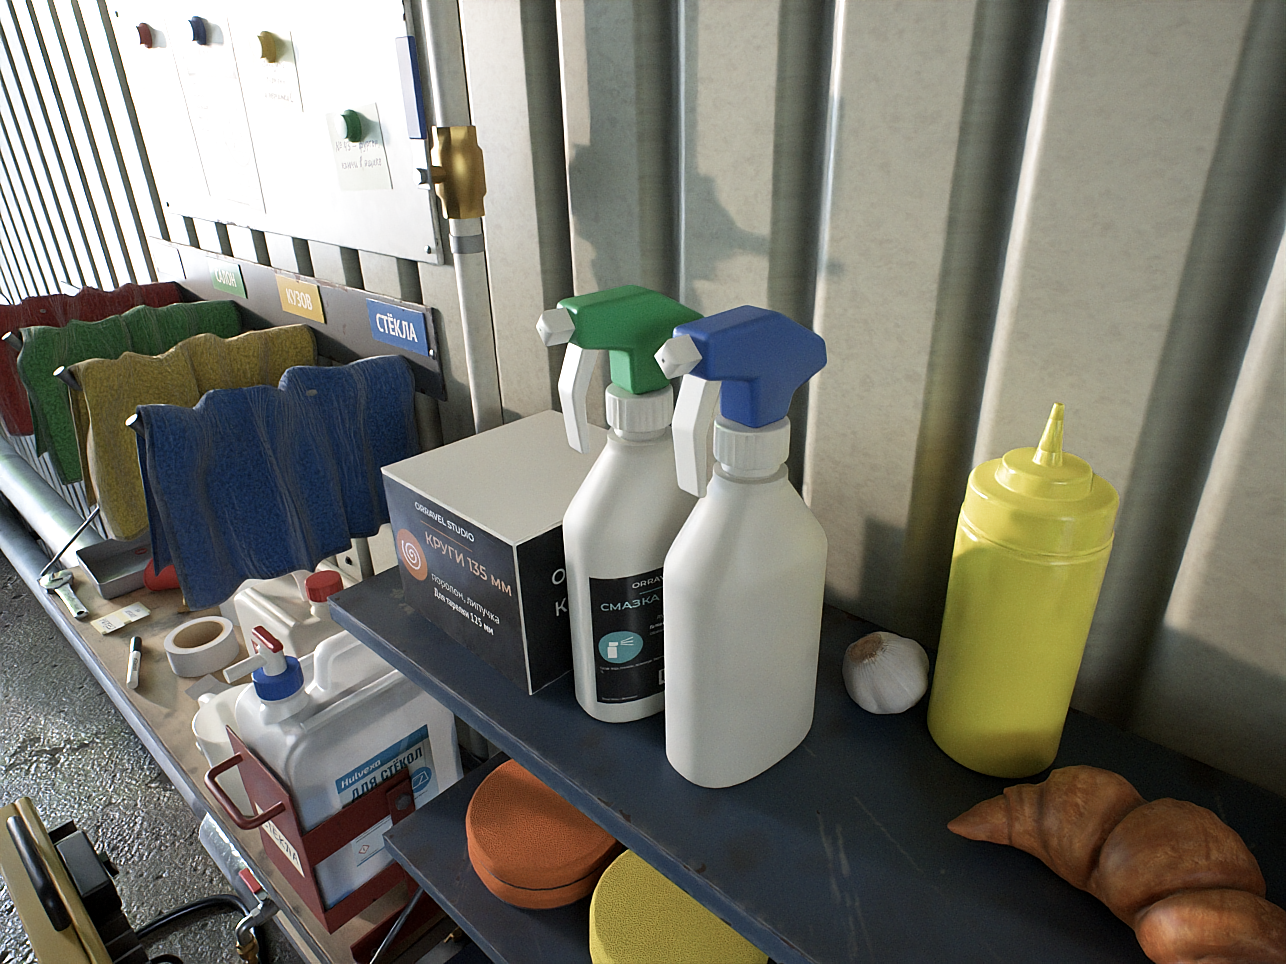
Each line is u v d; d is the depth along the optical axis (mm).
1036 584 375
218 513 778
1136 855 334
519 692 502
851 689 466
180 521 731
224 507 777
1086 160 386
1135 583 447
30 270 1988
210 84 962
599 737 465
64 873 704
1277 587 392
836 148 469
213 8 896
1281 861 380
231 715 1253
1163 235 375
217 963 1918
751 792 426
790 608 398
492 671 521
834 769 439
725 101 508
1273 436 372
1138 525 431
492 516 479
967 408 480
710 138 525
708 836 402
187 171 1095
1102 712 487
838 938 352
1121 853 339
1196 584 416
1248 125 346
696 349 332
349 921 933
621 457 422
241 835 1047
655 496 422
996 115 415
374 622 574
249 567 813
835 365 518
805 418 561
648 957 553
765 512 375
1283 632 397
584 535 423
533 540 461
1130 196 379
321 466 815
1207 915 310
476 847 641
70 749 2567
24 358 971
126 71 1145
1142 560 441
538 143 637
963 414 483
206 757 1173
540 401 745
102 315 1220
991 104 413
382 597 602
